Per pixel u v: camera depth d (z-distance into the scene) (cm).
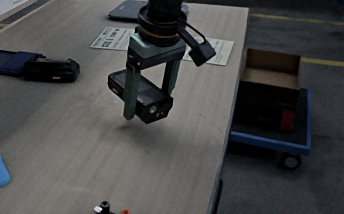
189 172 54.0
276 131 170.7
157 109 59.4
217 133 61.9
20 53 95.7
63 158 59.5
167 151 59.0
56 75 82.2
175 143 60.7
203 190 50.3
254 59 204.8
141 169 55.7
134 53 54.4
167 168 55.3
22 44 104.9
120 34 105.9
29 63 84.1
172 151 58.9
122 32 107.2
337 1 384.8
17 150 62.1
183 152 58.4
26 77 84.6
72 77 82.0
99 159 58.7
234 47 92.9
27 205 50.5
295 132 167.9
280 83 187.8
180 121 66.2
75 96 77.3
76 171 56.5
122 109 71.5
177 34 51.8
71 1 139.8
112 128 66.1
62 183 54.2
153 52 52.9
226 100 71.0
